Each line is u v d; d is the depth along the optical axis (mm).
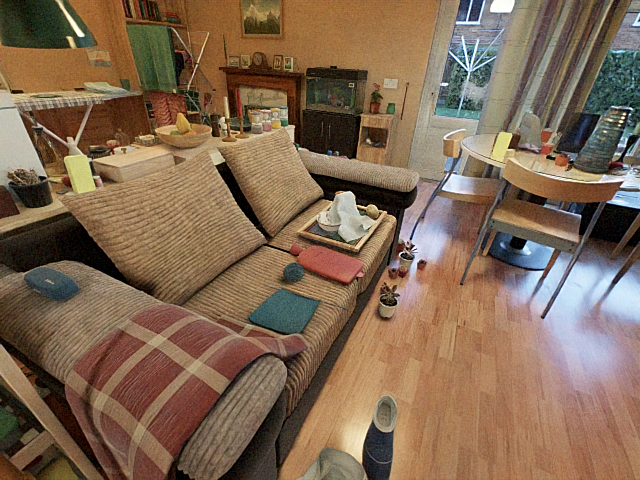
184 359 614
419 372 1389
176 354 621
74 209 898
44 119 2867
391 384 1331
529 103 2672
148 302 787
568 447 1141
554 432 1186
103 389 573
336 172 1848
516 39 2564
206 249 1104
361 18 3108
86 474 823
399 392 1300
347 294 1176
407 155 3524
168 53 2423
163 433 504
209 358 614
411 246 2003
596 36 2289
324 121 3419
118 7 3289
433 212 2892
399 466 1062
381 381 1341
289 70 3600
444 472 1053
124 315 726
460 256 2248
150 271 971
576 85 2469
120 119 3479
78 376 601
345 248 1370
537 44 2497
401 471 1049
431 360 1448
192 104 2959
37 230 921
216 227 1152
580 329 1667
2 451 681
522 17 2478
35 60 3032
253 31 3658
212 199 1181
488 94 2852
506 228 1757
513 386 1350
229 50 3932
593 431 1197
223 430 518
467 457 1097
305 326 1001
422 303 1789
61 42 493
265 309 1054
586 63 2431
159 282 982
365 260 1358
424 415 1220
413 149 3587
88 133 3227
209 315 1031
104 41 3516
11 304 757
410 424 1187
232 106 4158
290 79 3618
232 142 1736
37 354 669
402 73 3167
